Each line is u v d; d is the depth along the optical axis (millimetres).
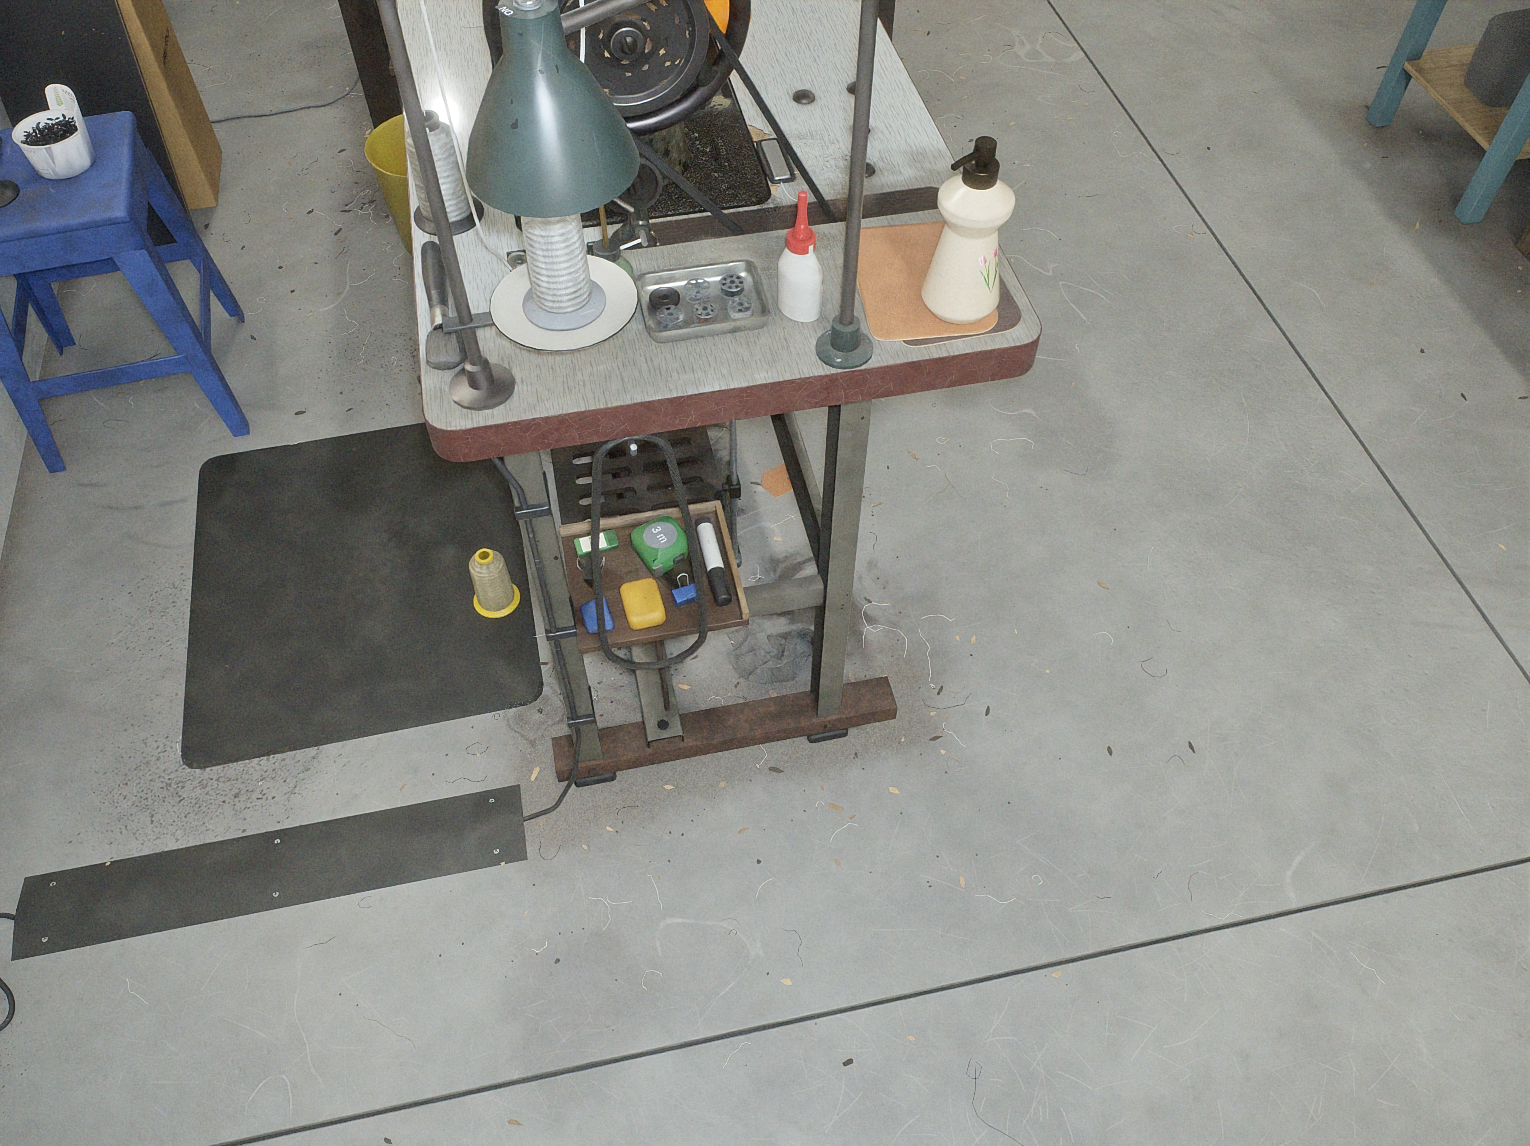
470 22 1478
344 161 2595
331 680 1794
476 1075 1457
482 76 1404
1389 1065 1463
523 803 1675
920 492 2022
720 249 1211
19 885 1603
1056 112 2706
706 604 1448
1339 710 1765
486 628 1851
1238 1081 1452
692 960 1542
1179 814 1665
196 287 2343
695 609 1443
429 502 2005
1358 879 1607
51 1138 1414
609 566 1483
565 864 1621
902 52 2859
